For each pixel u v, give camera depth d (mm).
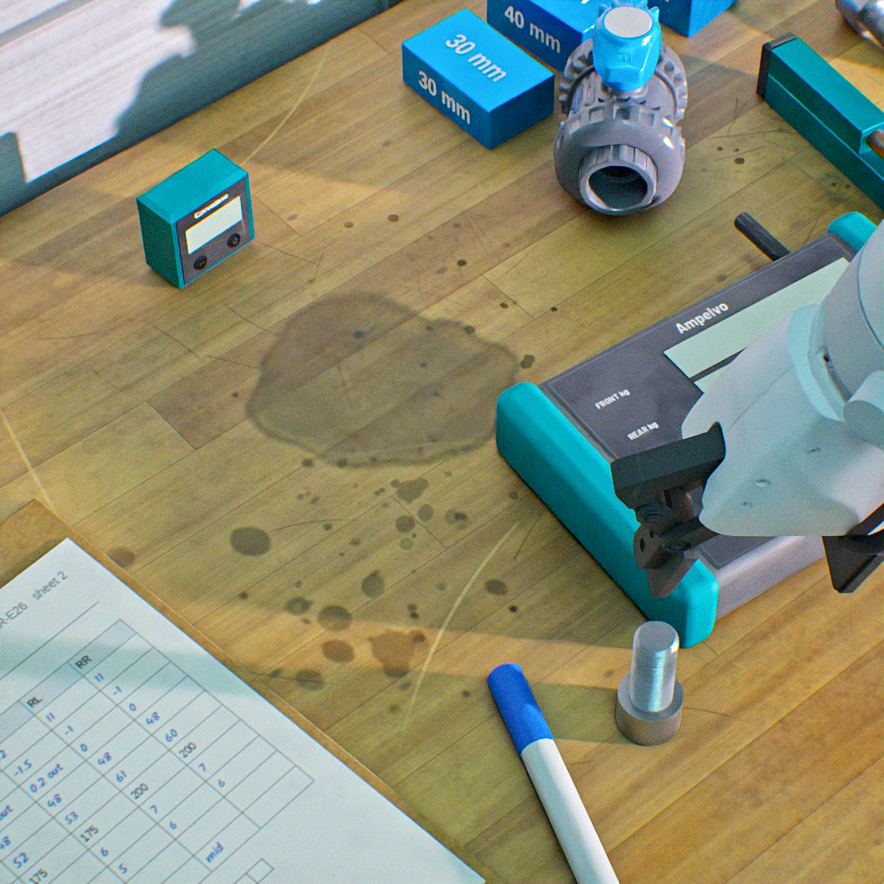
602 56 1196
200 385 1178
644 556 881
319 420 1162
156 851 993
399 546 1108
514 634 1074
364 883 982
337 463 1143
